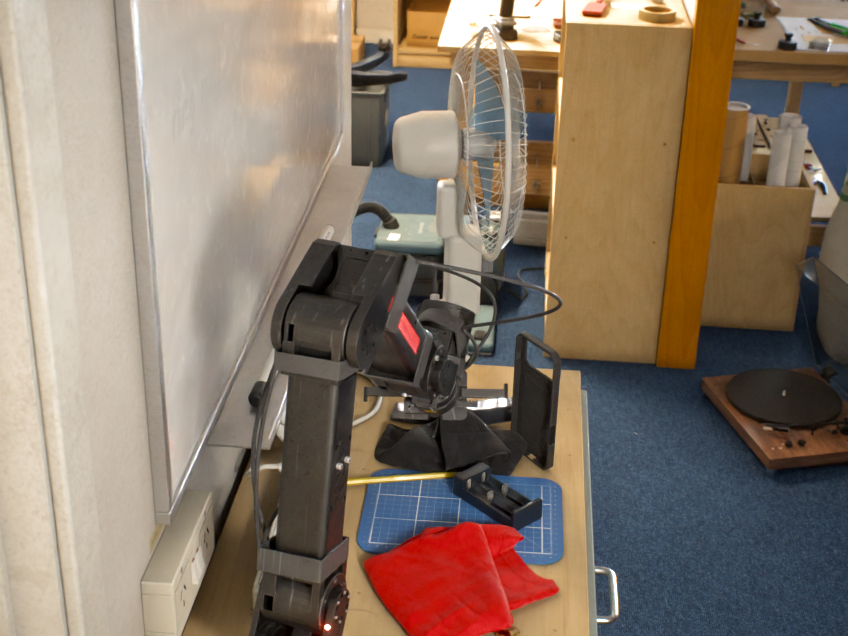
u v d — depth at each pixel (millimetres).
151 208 1167
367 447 1725
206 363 1432
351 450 1718
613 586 1609
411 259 1226
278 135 1769
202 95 1345
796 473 3276
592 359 3785
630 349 3762
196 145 1333
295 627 1252
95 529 1068
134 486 1222
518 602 1426
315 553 1219
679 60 3392
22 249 911
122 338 1158
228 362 1542
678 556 2955
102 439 1118
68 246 964
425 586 1431
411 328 1332
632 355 3769
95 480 1105
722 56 3358
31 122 878
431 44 6492
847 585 2877
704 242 3581
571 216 3601
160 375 1230
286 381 1561
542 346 1629
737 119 3781
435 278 1587
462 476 1611
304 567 1217
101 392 1108
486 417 1762
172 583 1259
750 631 2730
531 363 3758
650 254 3631
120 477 1176
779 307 3956
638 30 3367
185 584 1308
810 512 3125
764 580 2885
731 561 2944
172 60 1225
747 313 3973
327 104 2183
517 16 4425
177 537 1324
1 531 1006
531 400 1690
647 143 3494
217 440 1439
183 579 1298
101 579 1092
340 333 1157
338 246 1239
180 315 1309
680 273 3626
